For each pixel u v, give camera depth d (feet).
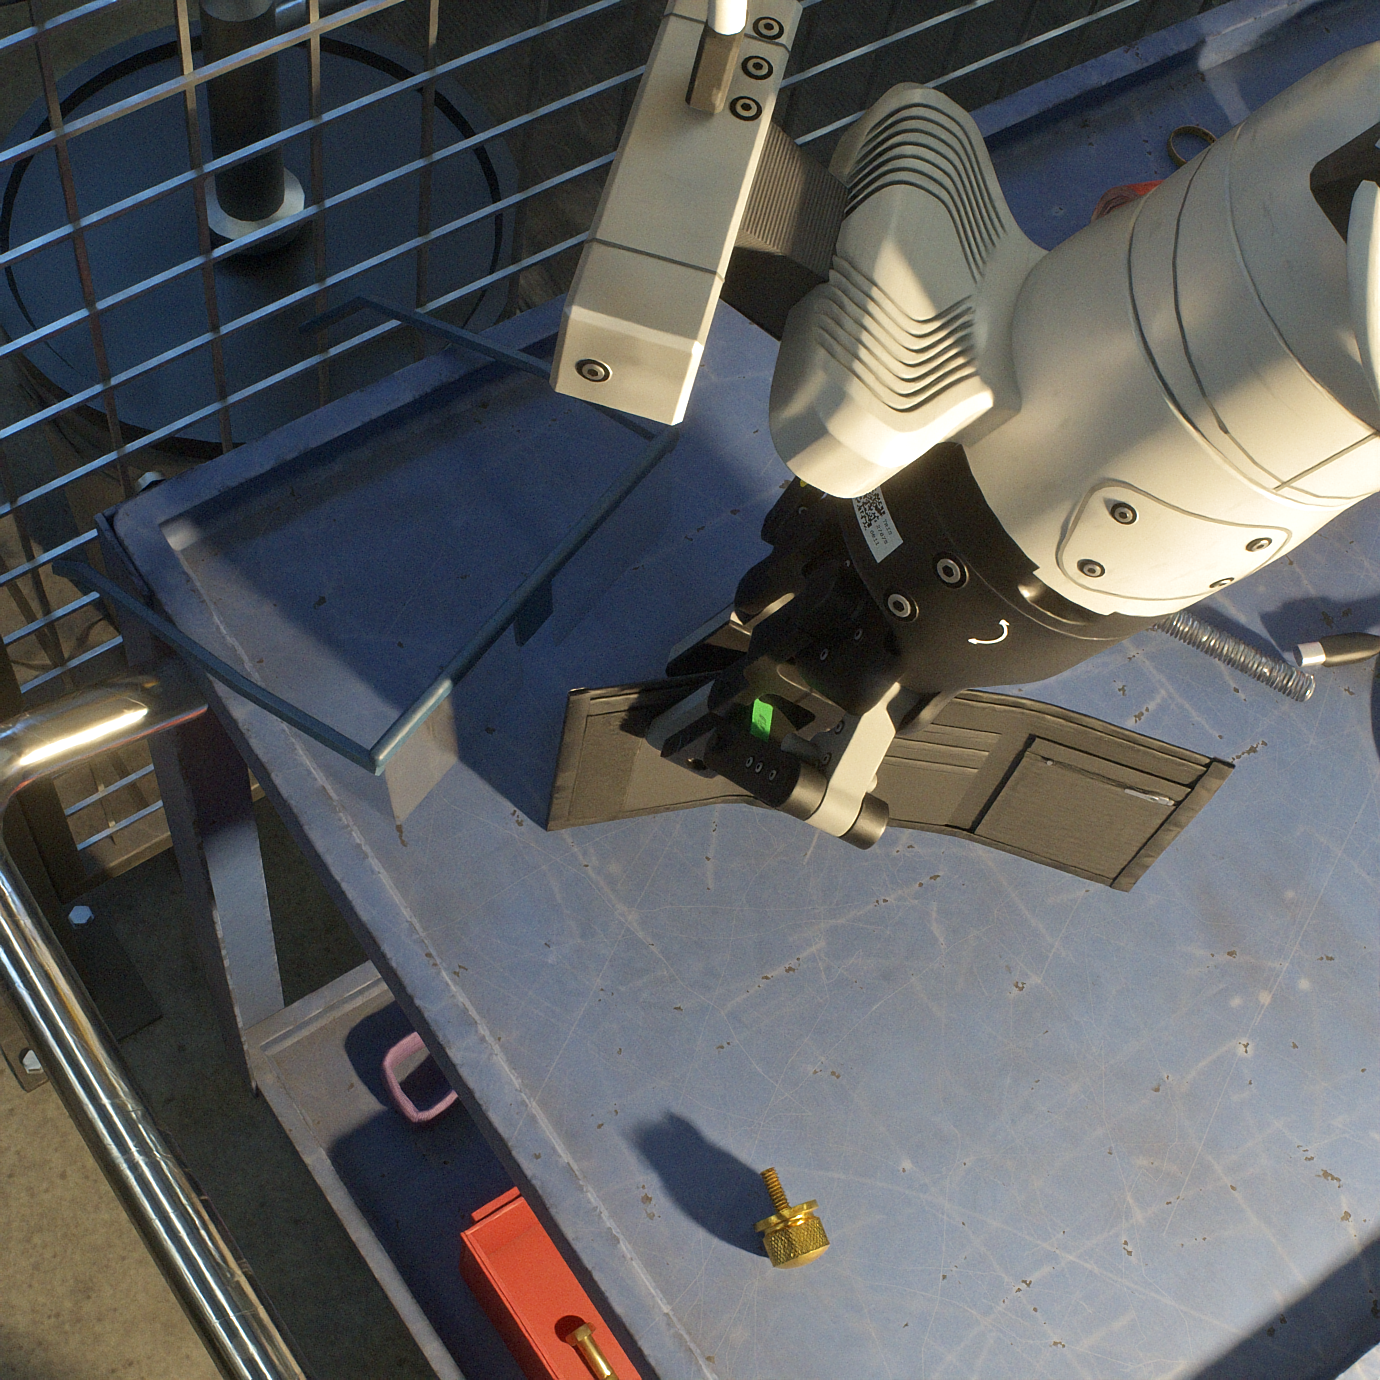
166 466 3.673
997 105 2.359
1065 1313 1.867
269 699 1.896
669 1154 1.882
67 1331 4.082
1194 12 5.855
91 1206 4.185
